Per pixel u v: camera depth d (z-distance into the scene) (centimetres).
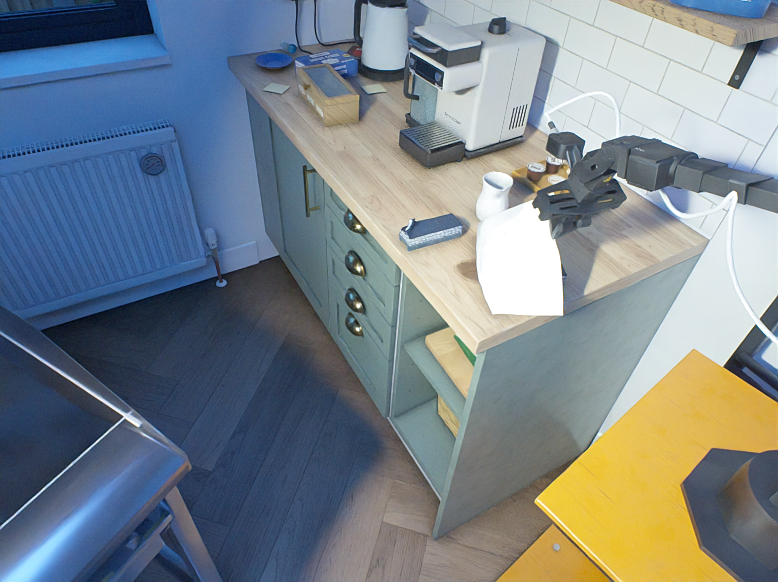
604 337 122.8
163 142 177.3
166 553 134.9
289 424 182.3
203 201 209.4
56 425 79.5
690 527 69.5
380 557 152.5
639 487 73.2
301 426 181.9
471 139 132.9
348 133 144.8
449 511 145.6
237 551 151.9
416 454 158.4
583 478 73.8
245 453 173.8
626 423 80.6
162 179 184.3
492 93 126.7
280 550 152.6
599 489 72.7
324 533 156.6
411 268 106.8
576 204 82.2
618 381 149.6
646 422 80.9
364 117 152.1
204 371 196.6
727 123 106.9
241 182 212.6
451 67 116.8
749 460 70.0
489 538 157.9
